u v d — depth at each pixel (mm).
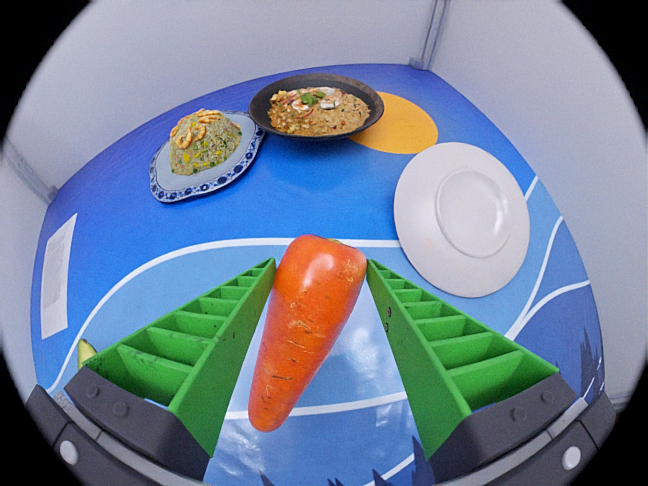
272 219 311
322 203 323
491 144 413
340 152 366
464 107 476
